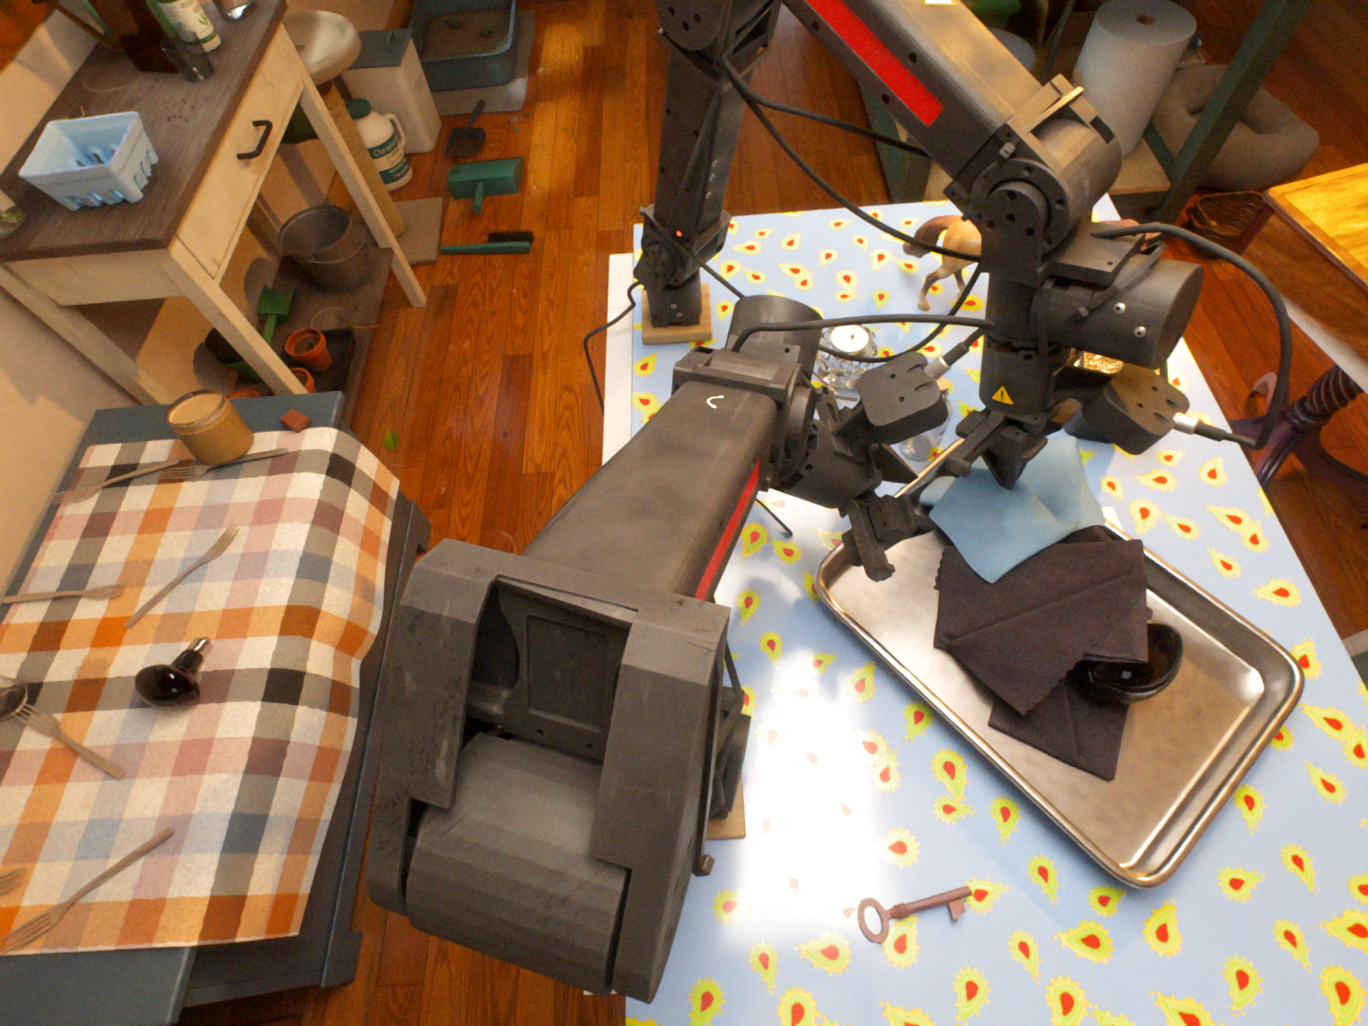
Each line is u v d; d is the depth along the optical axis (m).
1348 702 0.566
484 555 0.196
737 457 0.284
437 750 0.189
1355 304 0.990
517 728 0.214
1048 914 0.506
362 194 1.742
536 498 1.713
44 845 0.904
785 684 0.601
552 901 0.185
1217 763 0.543
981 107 0.386
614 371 0.792
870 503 0.498
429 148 2.448
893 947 0.502
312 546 1.118
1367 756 0.545
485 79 2.603
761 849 0.539
